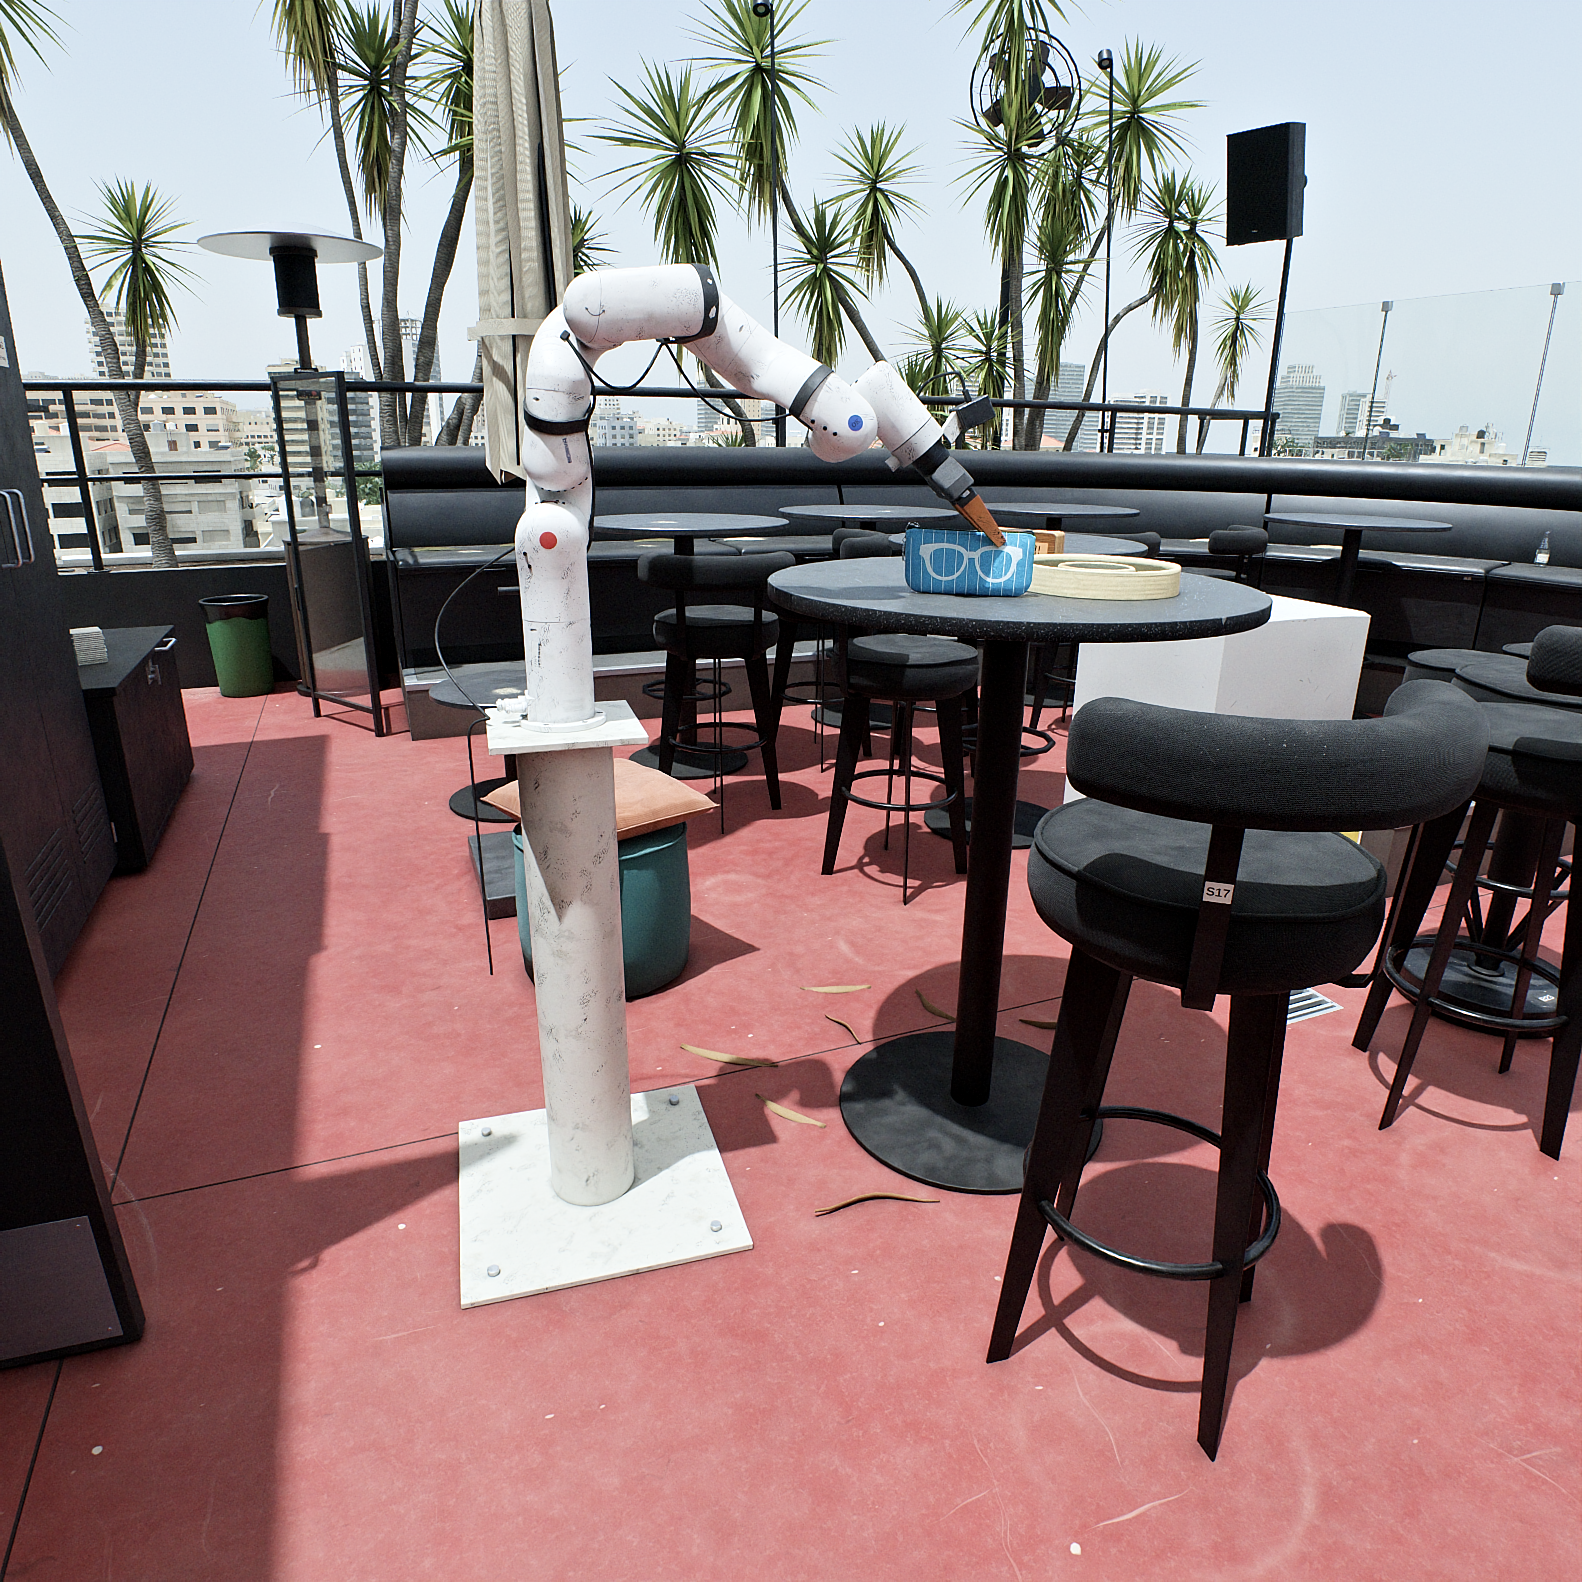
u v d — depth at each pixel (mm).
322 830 3356
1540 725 1776
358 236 5266
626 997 2351
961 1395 1376
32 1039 1246
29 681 2317
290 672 5411
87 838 2626
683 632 3170
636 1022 2274
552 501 1394
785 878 3036
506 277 2452
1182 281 7299
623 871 2248
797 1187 1772
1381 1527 1190
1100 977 1251
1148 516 5828
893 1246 1641
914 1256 1621
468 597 4572
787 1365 1421
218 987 2382
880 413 1386
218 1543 1156
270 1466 1253
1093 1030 1275
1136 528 5854
